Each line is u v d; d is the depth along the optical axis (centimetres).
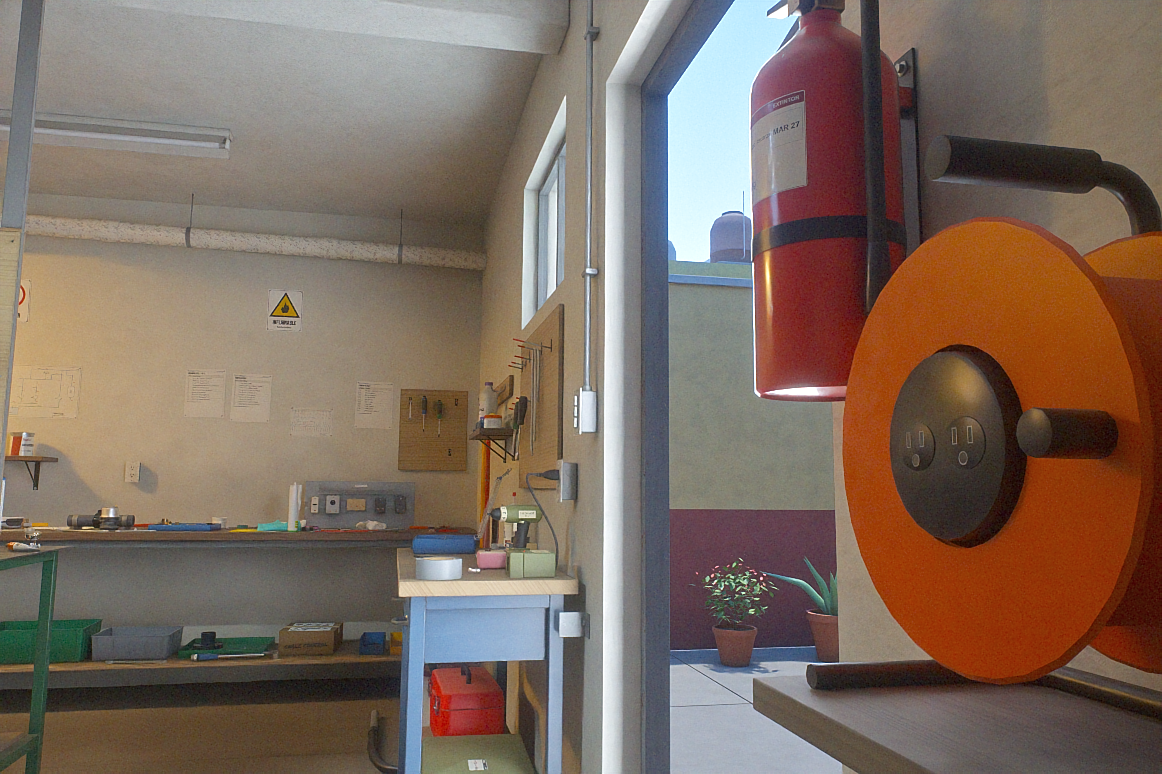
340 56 326.3
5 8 295.8
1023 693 55.9
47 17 301.2
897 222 76.9
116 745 357.9
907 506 50.0
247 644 469.4
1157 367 39.8
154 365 485.5
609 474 205.2
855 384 57.9
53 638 417.9
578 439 235.0
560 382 258.8
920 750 43.3
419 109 371.4
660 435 204.7
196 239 474.3
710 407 610.1
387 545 437.6
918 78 84.3
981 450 43.8
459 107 369.0
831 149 76.1
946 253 48.7
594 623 209.2
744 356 620.0
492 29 272.0
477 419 518.6
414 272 521.6
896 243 76.6
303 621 485.2
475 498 512.7
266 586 483.5
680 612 587.7
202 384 489.2
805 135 77.0
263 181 461.1
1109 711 51.4
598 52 227.3
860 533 56.6
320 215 514.3
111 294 485.4
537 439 292.2
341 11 262.6
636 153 216.5
